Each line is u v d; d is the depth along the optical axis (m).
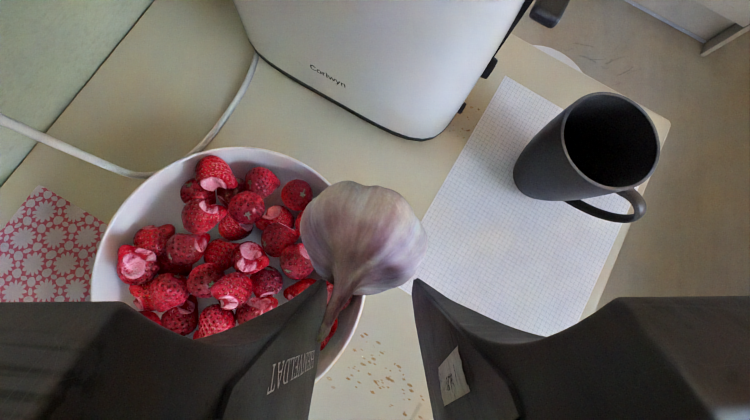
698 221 1.187
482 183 0.370
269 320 0.083
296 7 0.250
